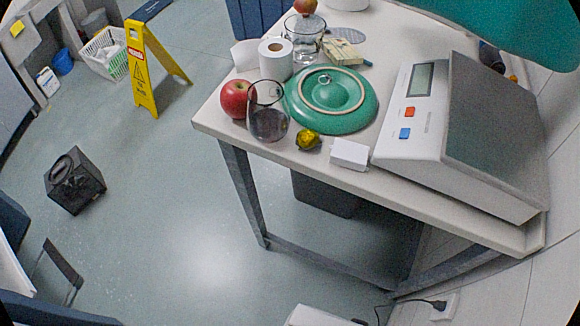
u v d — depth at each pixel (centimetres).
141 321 108.1
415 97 47.1
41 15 137.9
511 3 25.8
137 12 218.1
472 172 34.3
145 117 171.6
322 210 138.7
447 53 64.3
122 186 145.8
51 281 111.9
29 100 163.2
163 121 169.2
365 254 126.8
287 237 132.1
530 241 36.3
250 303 116.0
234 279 121.6
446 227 42.8
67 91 193.8
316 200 131.3
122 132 166.0
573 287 20.8
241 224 135.5
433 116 42.2
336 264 106.8
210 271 123.3
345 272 105.0
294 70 59.1
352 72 55.8
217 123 52.1
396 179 45.7
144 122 169.4
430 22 72.3
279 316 112.9
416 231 112.3
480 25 32.2
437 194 44.1
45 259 118.5
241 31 175.6
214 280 121.1
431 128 41.0
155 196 142.8
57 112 181.1
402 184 45.2
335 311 113.5
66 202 123.7
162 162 153.7
